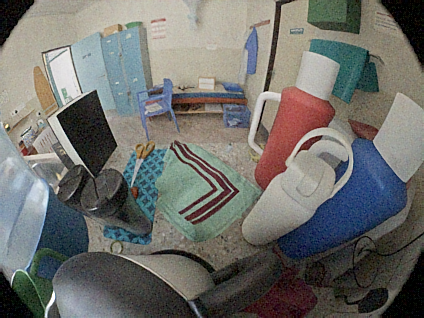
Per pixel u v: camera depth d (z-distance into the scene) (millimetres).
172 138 1997
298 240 175
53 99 1254
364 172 74
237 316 132
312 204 102
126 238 235
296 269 173
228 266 163
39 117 1033
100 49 1534
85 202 124
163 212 289
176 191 309
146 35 1696
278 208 133
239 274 66
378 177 57
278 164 267
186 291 57
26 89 606
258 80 1720
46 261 78
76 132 254
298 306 109
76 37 1222
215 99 2174
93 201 128
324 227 125
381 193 52
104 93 2222
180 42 1928
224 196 325
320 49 481
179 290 51
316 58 125
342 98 439
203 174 358
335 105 584
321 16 307
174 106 2438
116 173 162
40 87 878
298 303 111
